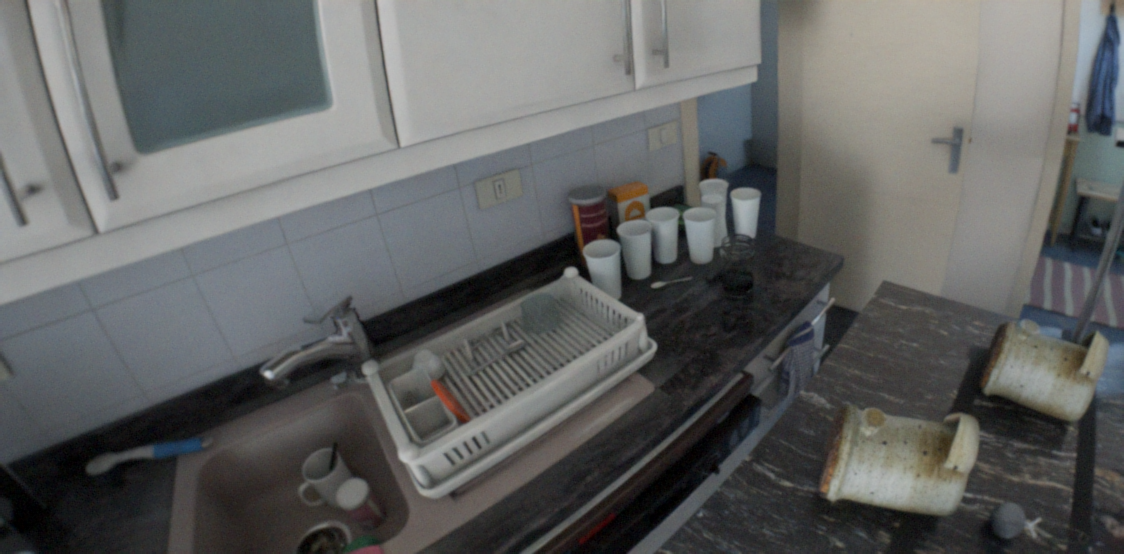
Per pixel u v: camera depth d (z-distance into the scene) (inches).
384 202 32.84
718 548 18.34
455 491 20.56
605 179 51.57
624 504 24.52
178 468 16.09
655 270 45.85
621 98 34.94
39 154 8.48
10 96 7.47
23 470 10.29
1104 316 71.59
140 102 11.82
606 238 46.56
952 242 78.20
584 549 21.51
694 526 19.68
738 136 169.84
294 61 17.26
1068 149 94.51
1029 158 65.71
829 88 79.54
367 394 26.74
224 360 22.59
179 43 12.87
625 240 42.76
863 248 83.14
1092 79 90.95
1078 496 16.93
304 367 27.19
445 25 22.91
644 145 55.49
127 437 15.82
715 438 30.53
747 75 47.35
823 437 25.10
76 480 12.38
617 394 29.60
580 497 21.52
